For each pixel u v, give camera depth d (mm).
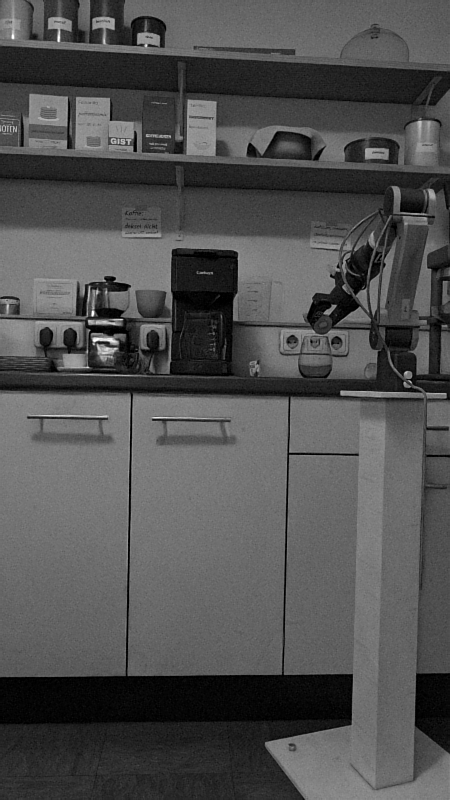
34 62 1960
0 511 1559
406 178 2018
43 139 1951
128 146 1929
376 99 2161
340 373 2059
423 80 2020
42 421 1560
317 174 1998
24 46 1871
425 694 1715
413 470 1396
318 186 2119
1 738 1574
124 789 1388
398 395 1337
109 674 1586
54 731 1610
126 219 2138
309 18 2165
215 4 2142
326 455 1610
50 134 1953
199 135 1976
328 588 1619
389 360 1369
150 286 2150
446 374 1751
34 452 1561
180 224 2132
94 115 1960
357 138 2186
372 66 1942
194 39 2140
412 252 1331
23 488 1561
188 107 1970
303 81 2044
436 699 1718
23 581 1566
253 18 2152
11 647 1568
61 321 1995
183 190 2145
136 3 2124
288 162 1932
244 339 2036
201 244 2158
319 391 1591
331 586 1619
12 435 1556
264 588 1607
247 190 2164
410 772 1417
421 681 1713
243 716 1683
